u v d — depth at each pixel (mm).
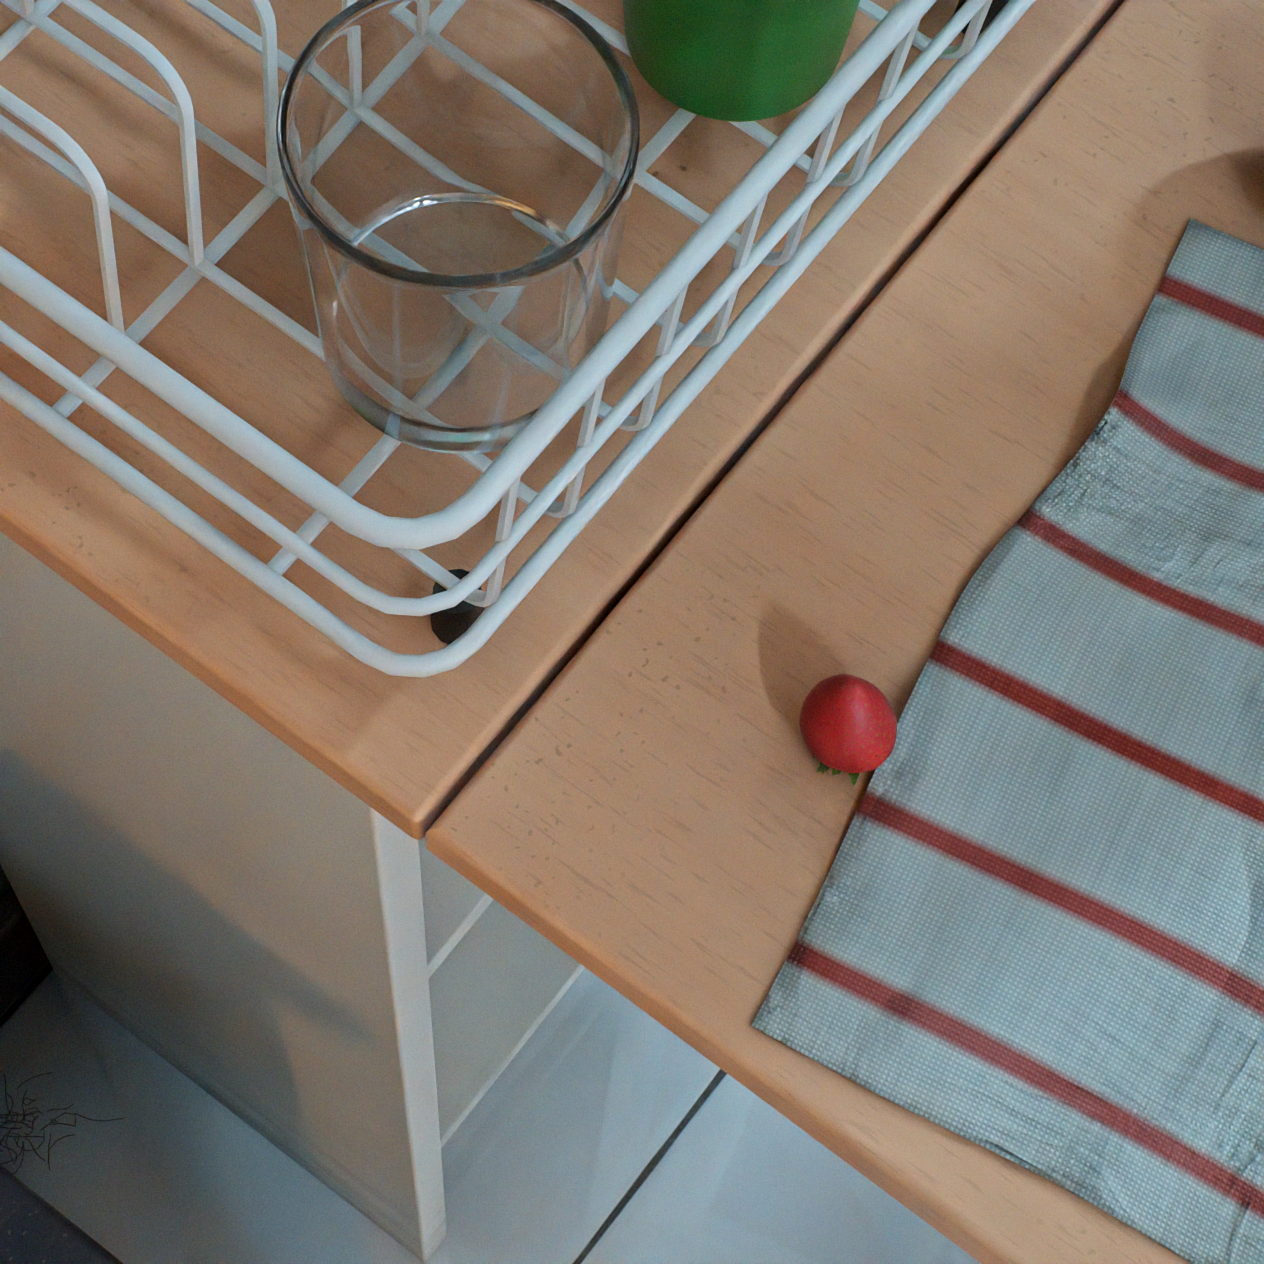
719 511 709
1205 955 668
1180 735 690
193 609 692
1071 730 689
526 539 703
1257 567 708
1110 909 671
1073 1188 644
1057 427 722
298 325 698
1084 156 755
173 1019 1268
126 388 715
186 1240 1355
